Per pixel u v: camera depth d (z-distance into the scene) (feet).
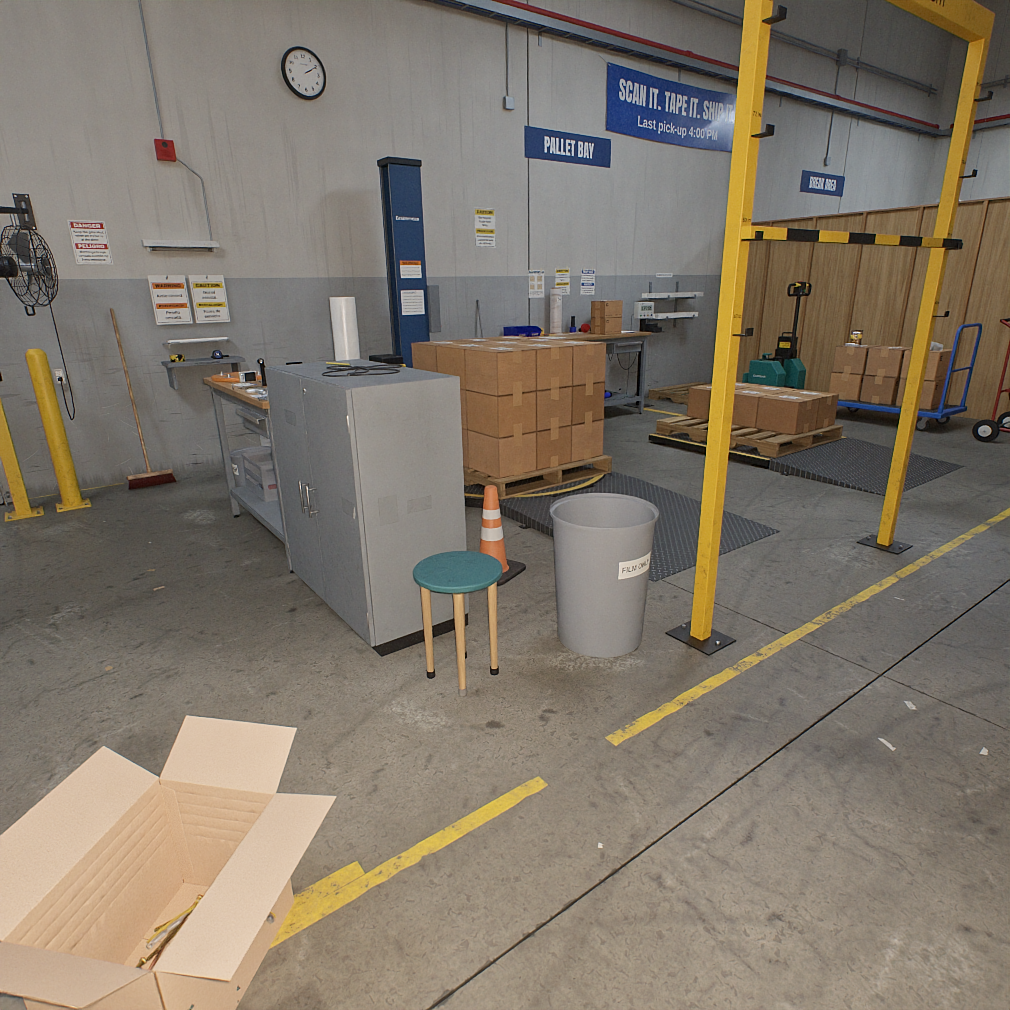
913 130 34.471
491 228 20.805
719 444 7.683
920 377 10.525
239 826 4.866
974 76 9.152
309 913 4.938
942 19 8.301
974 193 35.211
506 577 10.437
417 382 7.655
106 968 3.452
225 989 4.158
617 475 15.342
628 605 8.039
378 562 7.966
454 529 8.537
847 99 29.623
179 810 4.931
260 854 4.153
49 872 4.029
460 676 7.458
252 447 14.819
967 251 21.083
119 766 4.790
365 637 8.330
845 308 24.542
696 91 24.511
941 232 9.858
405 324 18.283
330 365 9.440
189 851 5.064
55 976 3.304
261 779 4.763
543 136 21.090
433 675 7.886
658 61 23.061
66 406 14.882
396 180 17.084
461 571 7.383
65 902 4.068
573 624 8.257
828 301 24.998
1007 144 33.663
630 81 22.541
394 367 8.955
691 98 24.458
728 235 7.025
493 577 7.214
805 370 23.894
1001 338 20.834
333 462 7.942
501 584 10.313
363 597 8.079
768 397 17.734
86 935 4.246
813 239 7.506
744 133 6.643
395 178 17.054
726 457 7.821
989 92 9.083
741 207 6.837
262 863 4.080
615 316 22.149
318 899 5.050
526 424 13.847
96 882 4.308
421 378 7.875
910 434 10.859
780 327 26.790
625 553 7.731
